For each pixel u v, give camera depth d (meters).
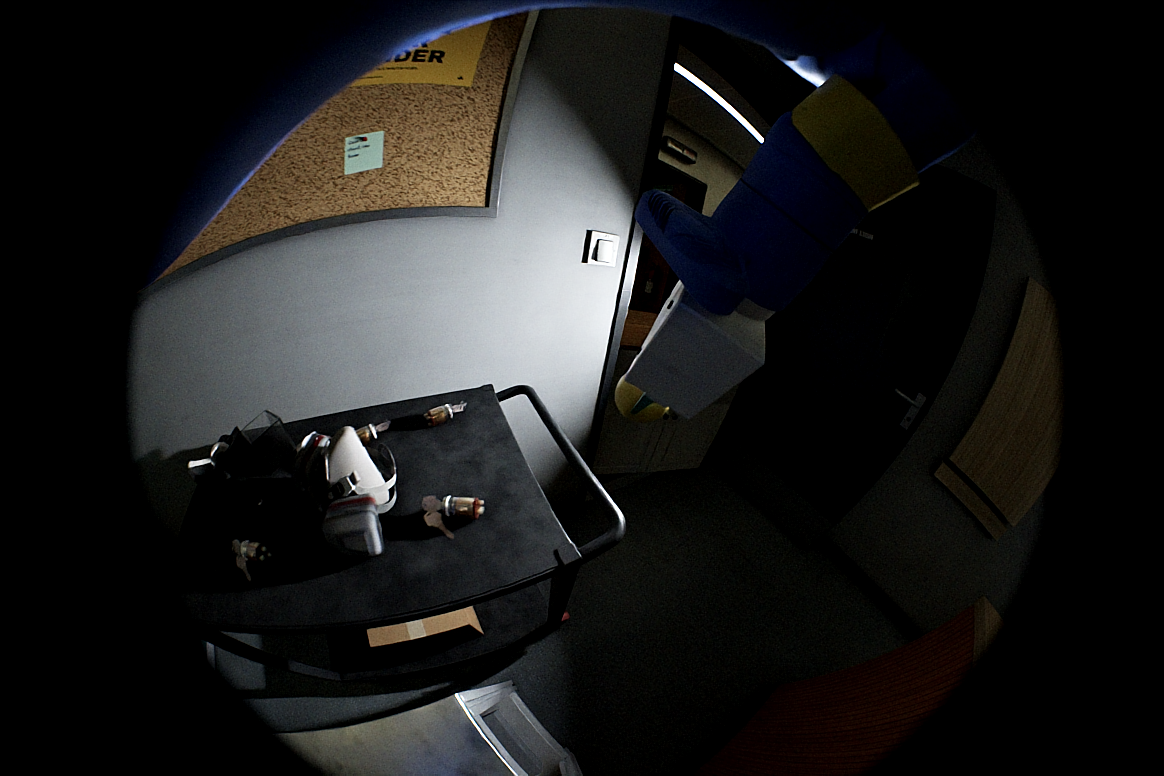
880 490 0.842
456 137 0.320
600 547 0.346
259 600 0.096
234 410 0.269
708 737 0.382
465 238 0.461
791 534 1.189
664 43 0.315
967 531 0.351
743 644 0.711
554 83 0.330
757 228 0.105
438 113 0.271
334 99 0.136
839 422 0.954
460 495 0.357
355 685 0.320
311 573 0.174
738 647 0.703
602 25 0.247
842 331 0.886
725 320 0.137
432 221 0.405
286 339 0.324
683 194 2.687
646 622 0.819
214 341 0.188
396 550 0.256
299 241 0.260
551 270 0.604
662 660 0.680
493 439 0.472
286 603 0.121
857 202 0.068
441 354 0.568
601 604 0.873
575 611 0.834
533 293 0.614
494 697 0.276
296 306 0.314
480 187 0.406
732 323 0.138
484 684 0.519
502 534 0.321
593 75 0.343
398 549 0.258
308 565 0.179
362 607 0.176
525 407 0.789
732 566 1.054
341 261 0.338
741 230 0.112
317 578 0.173
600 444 1.357
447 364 0.589
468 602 0.237
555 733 0.410
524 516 0.353
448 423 0.482
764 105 0.616
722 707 0.484
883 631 0.548
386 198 0.321
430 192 0.361
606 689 0.575
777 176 0.084
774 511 1.293
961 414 0.466
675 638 0.759
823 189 0.072
